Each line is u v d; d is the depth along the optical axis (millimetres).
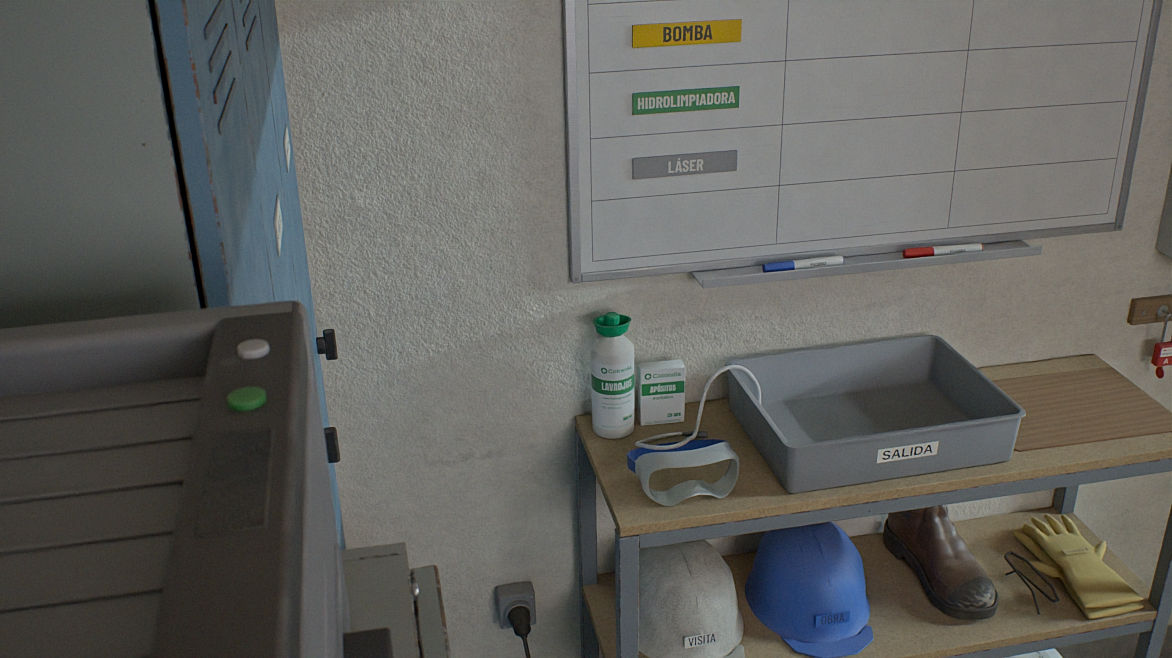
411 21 1648
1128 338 2154
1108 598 1965
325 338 1716
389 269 1800
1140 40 1881
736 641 1940
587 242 1834
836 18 1761
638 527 1681
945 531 2052
